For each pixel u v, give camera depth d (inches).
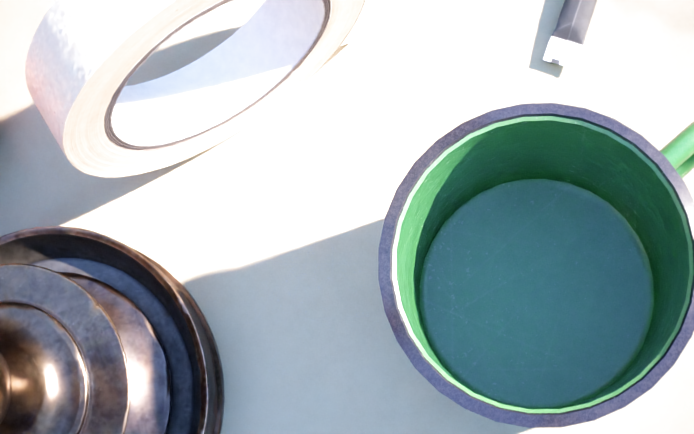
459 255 14.17
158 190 15.16
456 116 14.71
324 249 14.62
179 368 14.29
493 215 14.20
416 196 11.60
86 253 14.75
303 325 14.46
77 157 12.76
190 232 14.96
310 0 13.57
